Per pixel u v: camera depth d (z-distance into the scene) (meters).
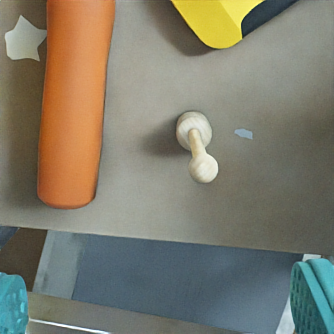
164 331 0.350
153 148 0.292
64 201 0.257
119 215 0.298
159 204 0.301
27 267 1.095
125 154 0.290
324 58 0.299
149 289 0.897
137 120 0.286
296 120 0.305
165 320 0.365
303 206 0.321
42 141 0.251
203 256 0.902
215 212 0.310
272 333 0.972
